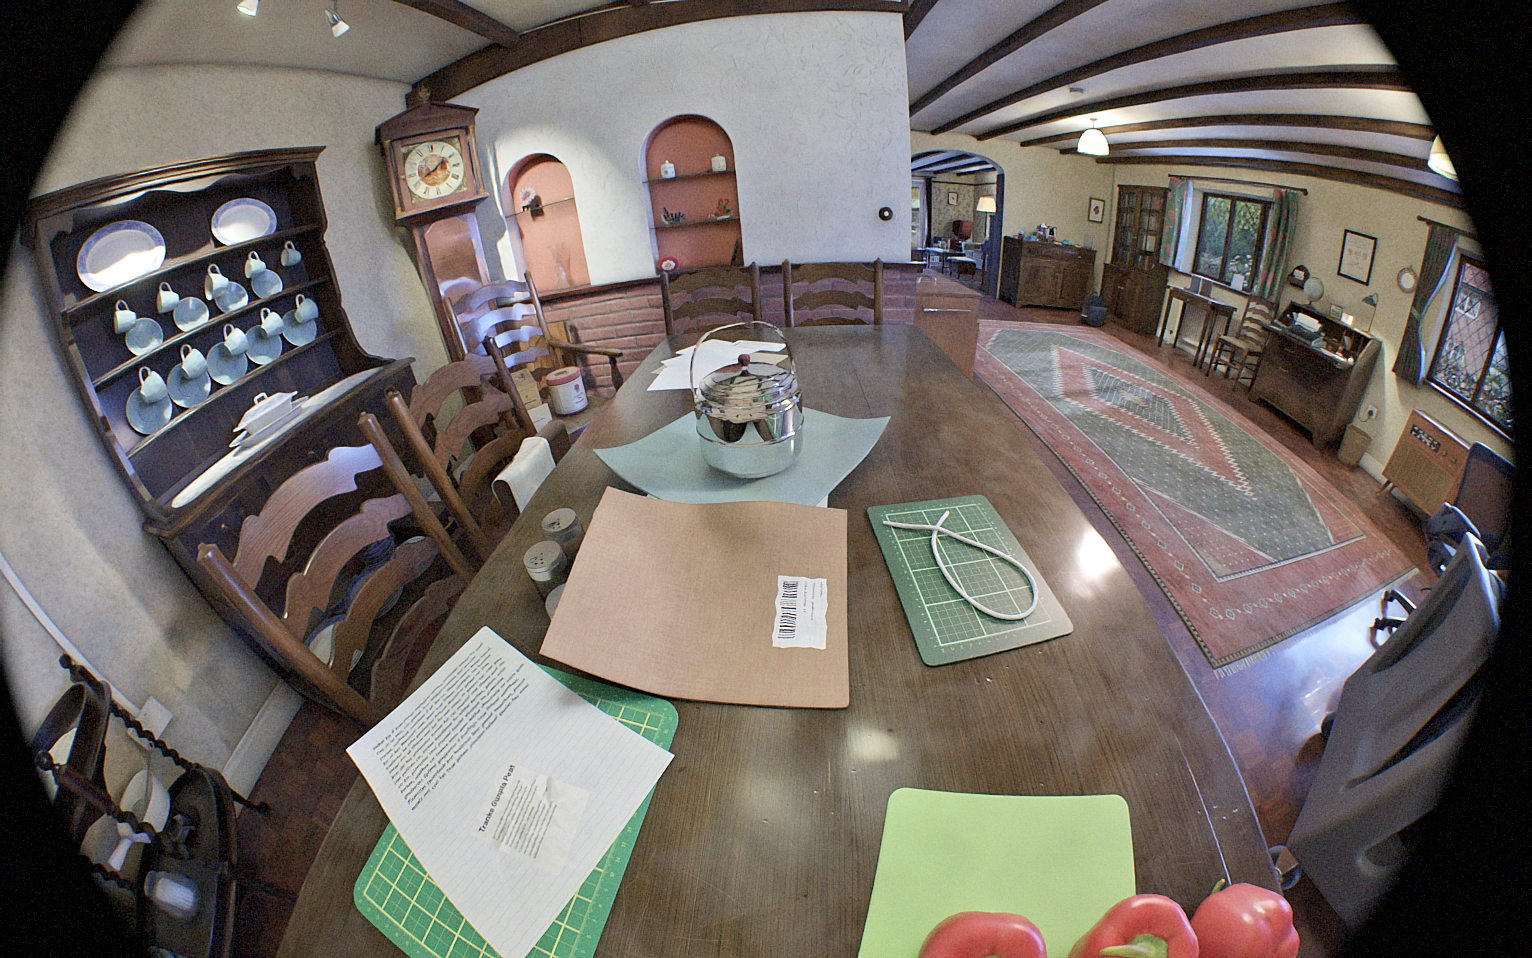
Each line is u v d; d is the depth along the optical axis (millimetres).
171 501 556
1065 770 238
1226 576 1056
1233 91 843
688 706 341
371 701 471
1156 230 3224
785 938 179
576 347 1701
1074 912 146
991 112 2757
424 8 710
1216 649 848
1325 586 806
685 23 1232
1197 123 1465
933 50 1757
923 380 892
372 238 1346
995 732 282
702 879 217
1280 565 990
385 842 205
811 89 1394
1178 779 192
